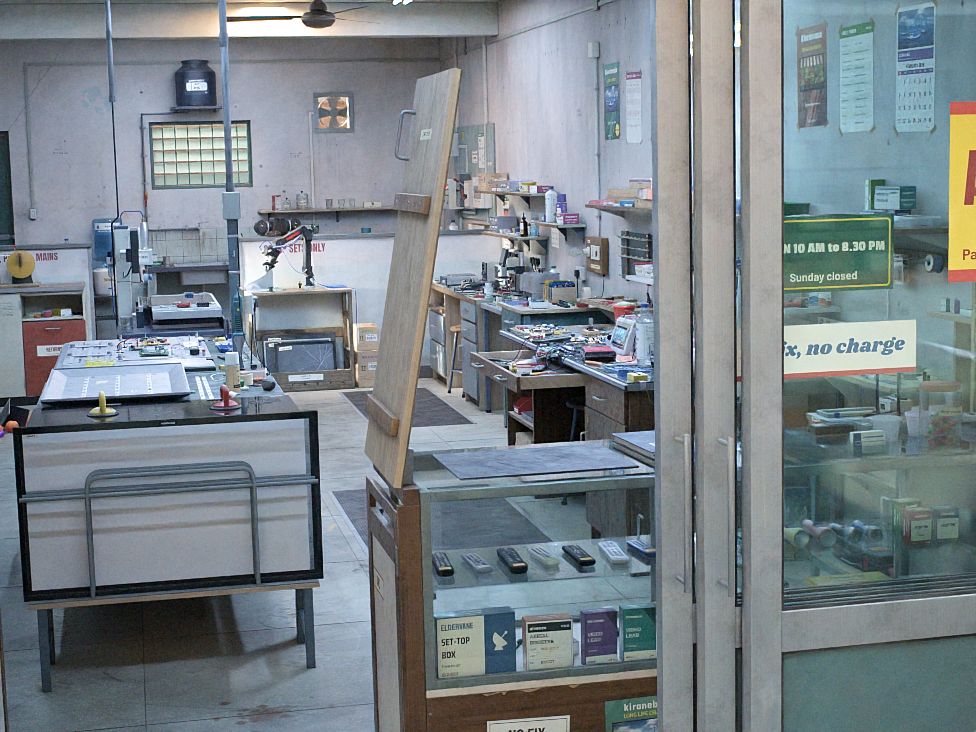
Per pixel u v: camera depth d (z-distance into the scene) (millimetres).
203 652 5611
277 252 11851
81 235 14125
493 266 12130
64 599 5221
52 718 4968
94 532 5339
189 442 5381
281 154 14421
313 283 12046
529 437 8316
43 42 13859
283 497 5467
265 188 14427
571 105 10424
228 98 6973
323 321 12354
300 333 12296
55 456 5289
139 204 14202
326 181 14539
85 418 5713
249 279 12191
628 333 7191
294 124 14414
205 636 5802
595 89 9787
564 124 10614
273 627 5896
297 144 14442
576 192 10415
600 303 9167
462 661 3943
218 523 5426
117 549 5360
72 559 5331
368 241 12355
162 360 7251
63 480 5301
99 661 5535
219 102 14247
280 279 12242
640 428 6415
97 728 4870
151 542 5383
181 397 6165
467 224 13838
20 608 6229
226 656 5560
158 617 6062
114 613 6130
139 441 5344
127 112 14084
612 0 9398
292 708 5011
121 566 5368
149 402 6066
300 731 4806
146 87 14094
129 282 9859
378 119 14574
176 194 14262
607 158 9703
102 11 11669
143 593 5273
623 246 9335
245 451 5424
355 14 12070
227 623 5961
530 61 11412
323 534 7359
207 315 9531
